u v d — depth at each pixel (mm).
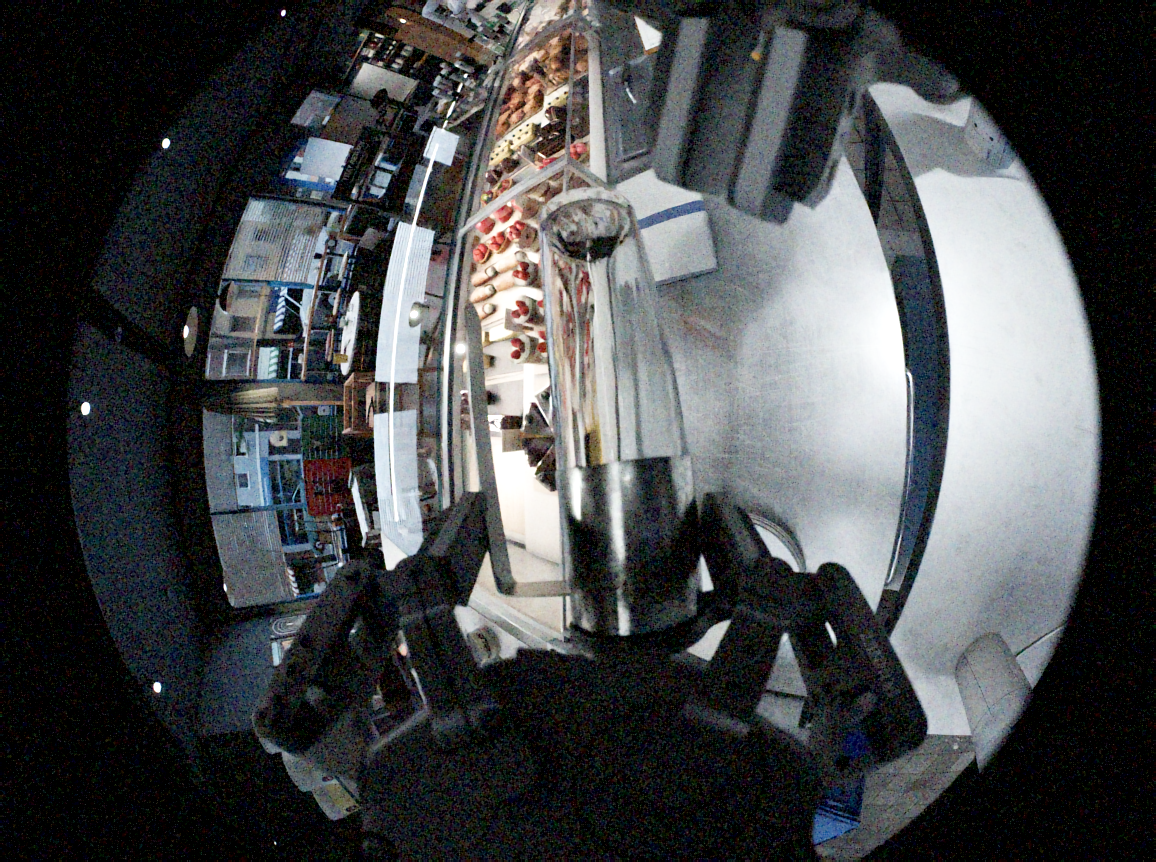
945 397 221
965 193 116
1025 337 104
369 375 1898
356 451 3391
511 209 843
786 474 287
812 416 268
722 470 332
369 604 68
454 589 87
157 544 897
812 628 66
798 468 279
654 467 99
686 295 347
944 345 215
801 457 276
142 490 795
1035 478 103
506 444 723
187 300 1394
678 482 102
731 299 314
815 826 360
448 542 87
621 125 372
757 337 300
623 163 383
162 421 1208
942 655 170
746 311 304
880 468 221
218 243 1534
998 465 153
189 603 1193
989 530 156
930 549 219
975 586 158
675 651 88
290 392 2681
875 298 210
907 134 145
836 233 224
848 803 367
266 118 1269
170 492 1311
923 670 185
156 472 1061
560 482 112
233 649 1424
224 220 1491
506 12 522
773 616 58
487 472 127
